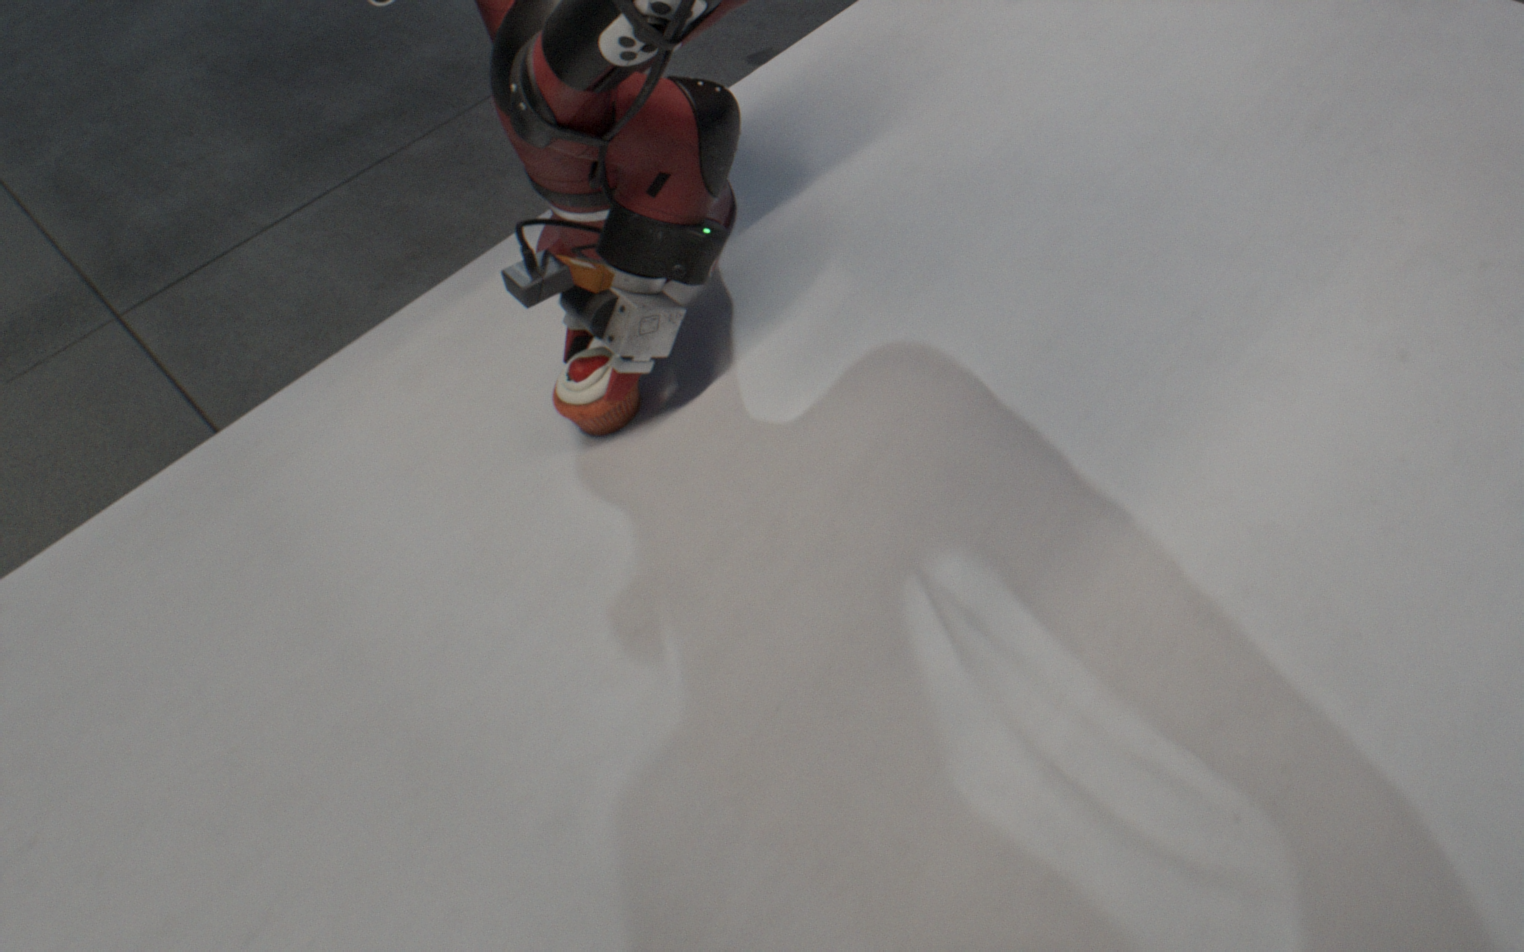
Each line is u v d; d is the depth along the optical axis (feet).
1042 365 3.909
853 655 3.202
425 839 2.911
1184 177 4.554
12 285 7.659
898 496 3.565
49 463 6.575
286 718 3.157
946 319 4.081
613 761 3.027
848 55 5.272
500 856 2.873
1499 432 3.619
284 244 7.810
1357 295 4.061
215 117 8.901
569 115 3.373
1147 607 3.259
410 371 4.037
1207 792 2.895
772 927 2.728
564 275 3.537
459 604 3.378
